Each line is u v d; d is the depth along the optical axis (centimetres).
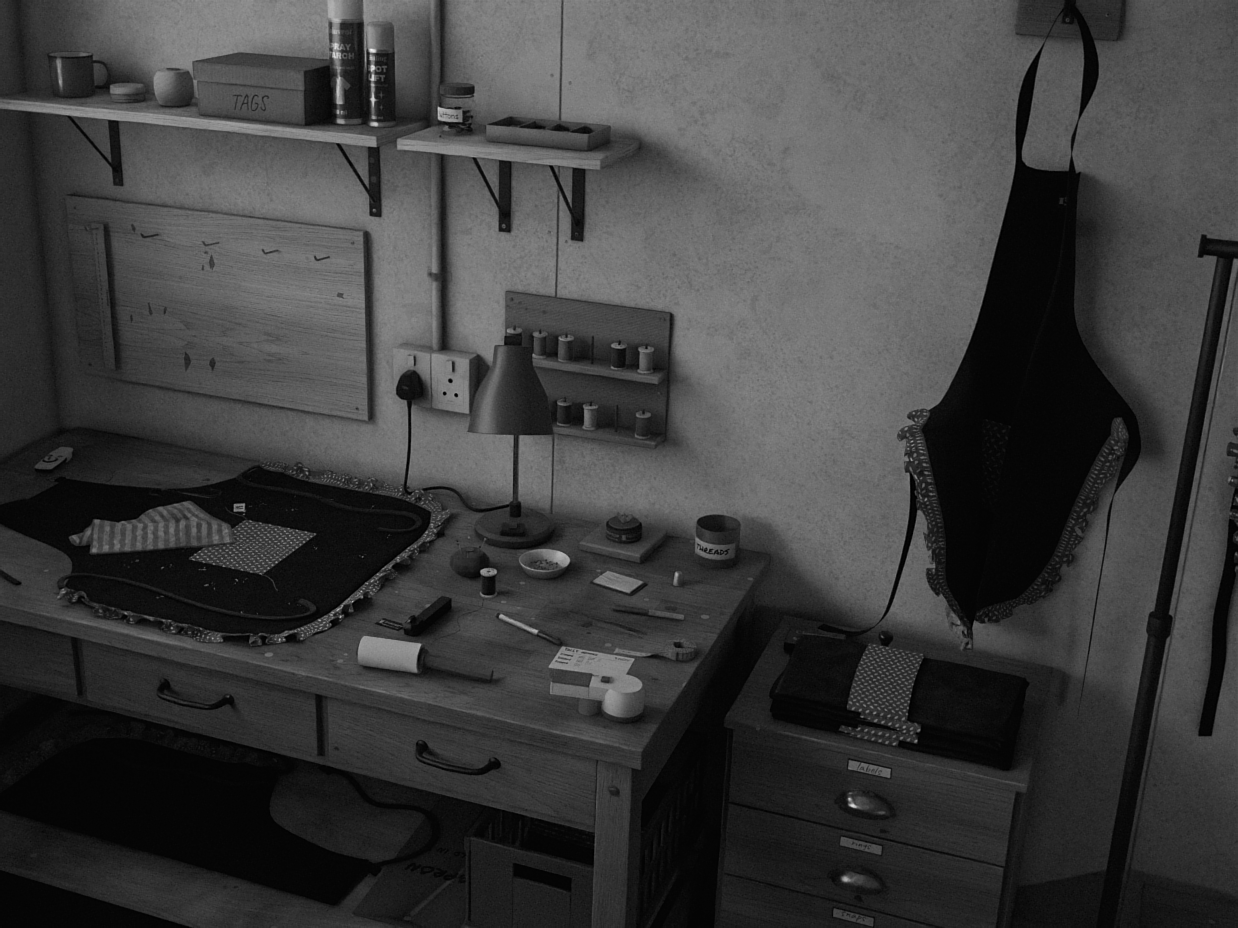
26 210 333.2
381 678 249.8
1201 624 274.8
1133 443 262.4
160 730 337.3
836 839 264.2
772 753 263.1
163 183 322.9
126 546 291.5
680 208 284.1
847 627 296.6
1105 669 283.9
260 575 283.0
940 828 256.3
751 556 296.8
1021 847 282.9
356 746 255.3
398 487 320.5
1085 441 268.7
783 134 272.8
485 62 288.4
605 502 310.1
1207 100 246.6
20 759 324.9
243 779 321.3
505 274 301.4
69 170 330.4
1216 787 283.7
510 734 239.6
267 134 285.9
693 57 274.0
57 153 330.1
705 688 280.9
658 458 302.6
